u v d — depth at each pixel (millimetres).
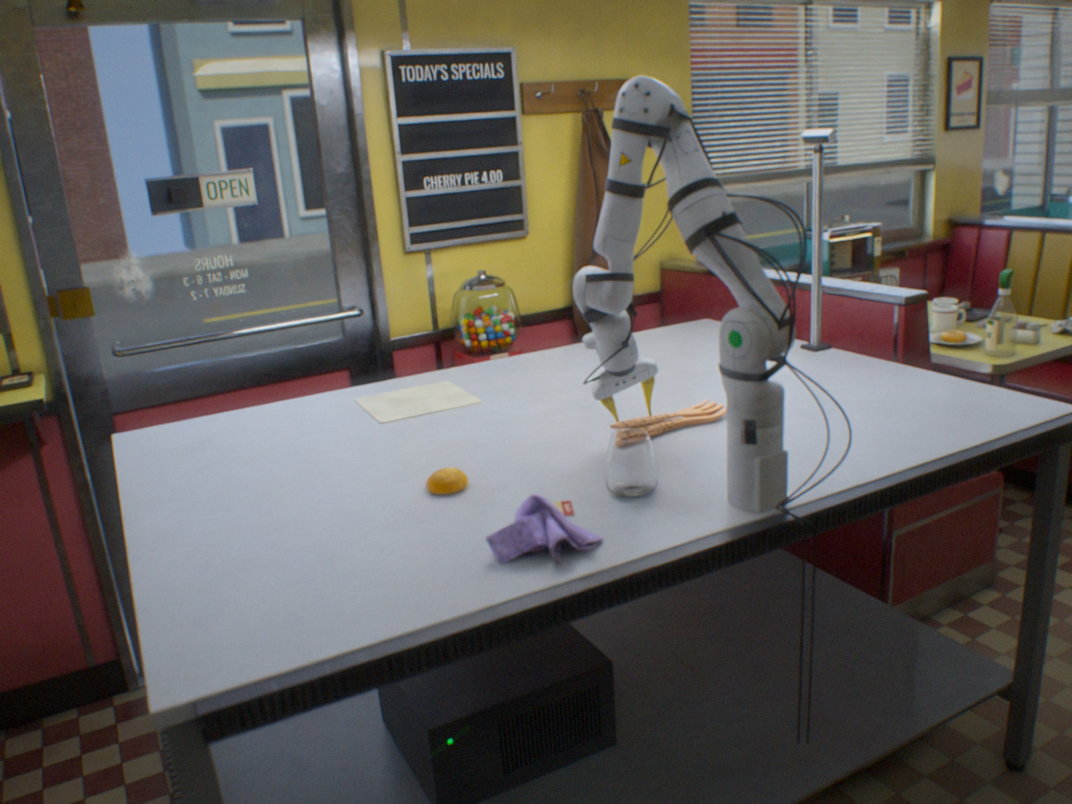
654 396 2054
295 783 1840
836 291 2497
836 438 1697
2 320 2232
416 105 2636
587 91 2860
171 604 1243
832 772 1754
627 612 2421
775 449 1381
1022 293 3700
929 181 3905
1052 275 3578
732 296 2905
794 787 1723
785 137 3410
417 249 2731
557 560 1268
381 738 1969
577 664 1827
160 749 2336
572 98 2885
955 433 1673
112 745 2362
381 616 1173
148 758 2301
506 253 2914
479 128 2752
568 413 1977
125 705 2542
